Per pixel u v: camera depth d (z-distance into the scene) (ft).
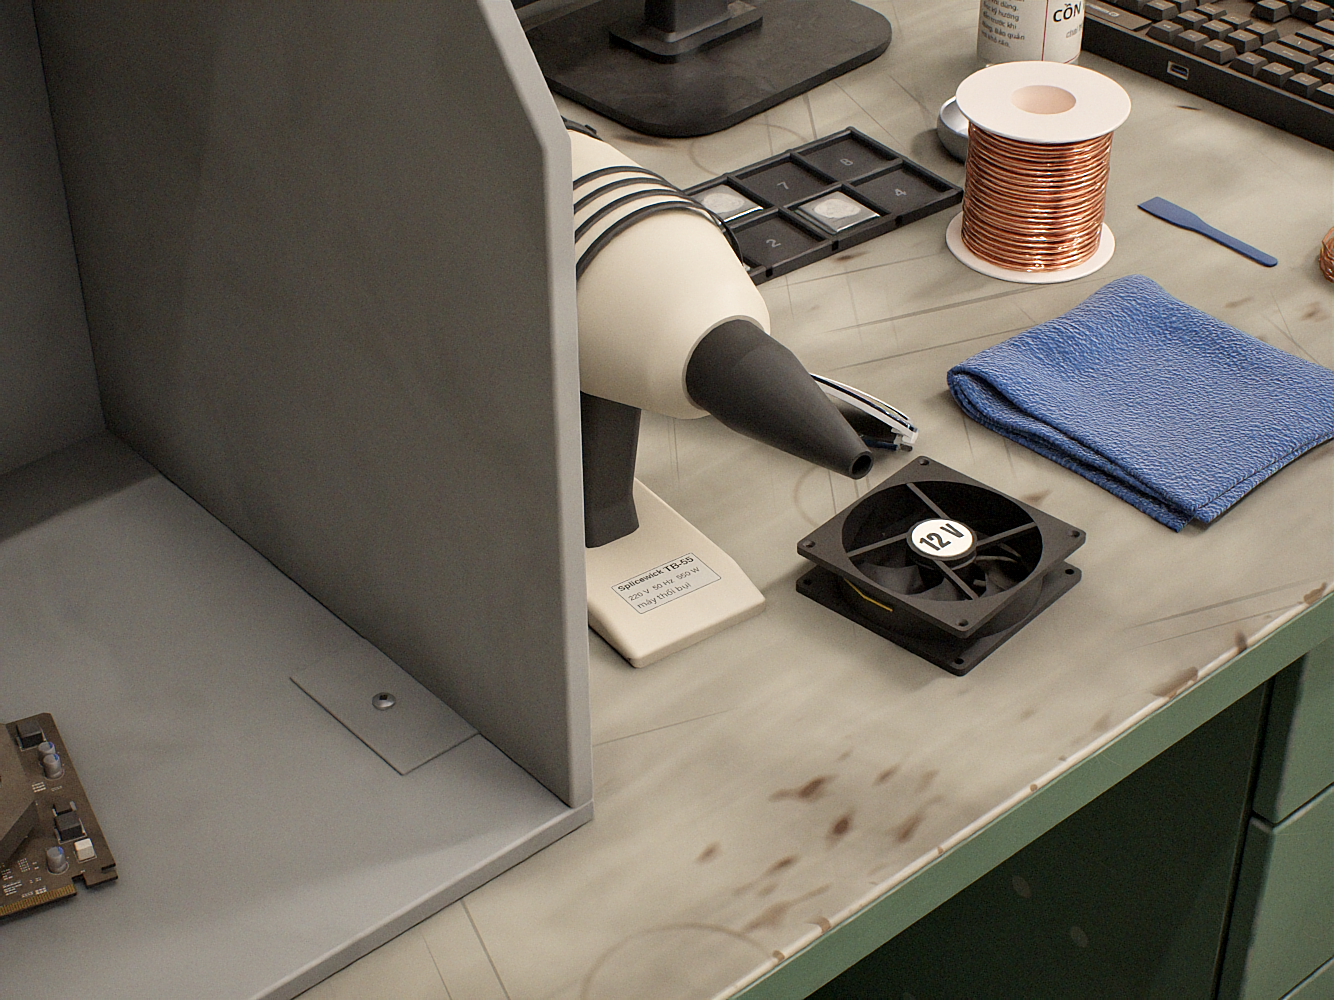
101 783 3.165
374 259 2.938
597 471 3.484
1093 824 4.247
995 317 4.148
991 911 4.591
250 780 3.168
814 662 3.414
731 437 3.863
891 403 3.938
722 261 3.146
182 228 3.317
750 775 3.227
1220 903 4.069
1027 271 4.250
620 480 3.530
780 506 3.713
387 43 2.717
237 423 3.434
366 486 3.200
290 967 2.903
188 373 3.495
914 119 4.737
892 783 3.212
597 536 3.552
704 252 3.142
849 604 3.497
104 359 3.716
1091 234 4.251
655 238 3.140
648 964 2.956
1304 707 3.767
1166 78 4.845
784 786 3.209
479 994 2.919
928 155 4.618
